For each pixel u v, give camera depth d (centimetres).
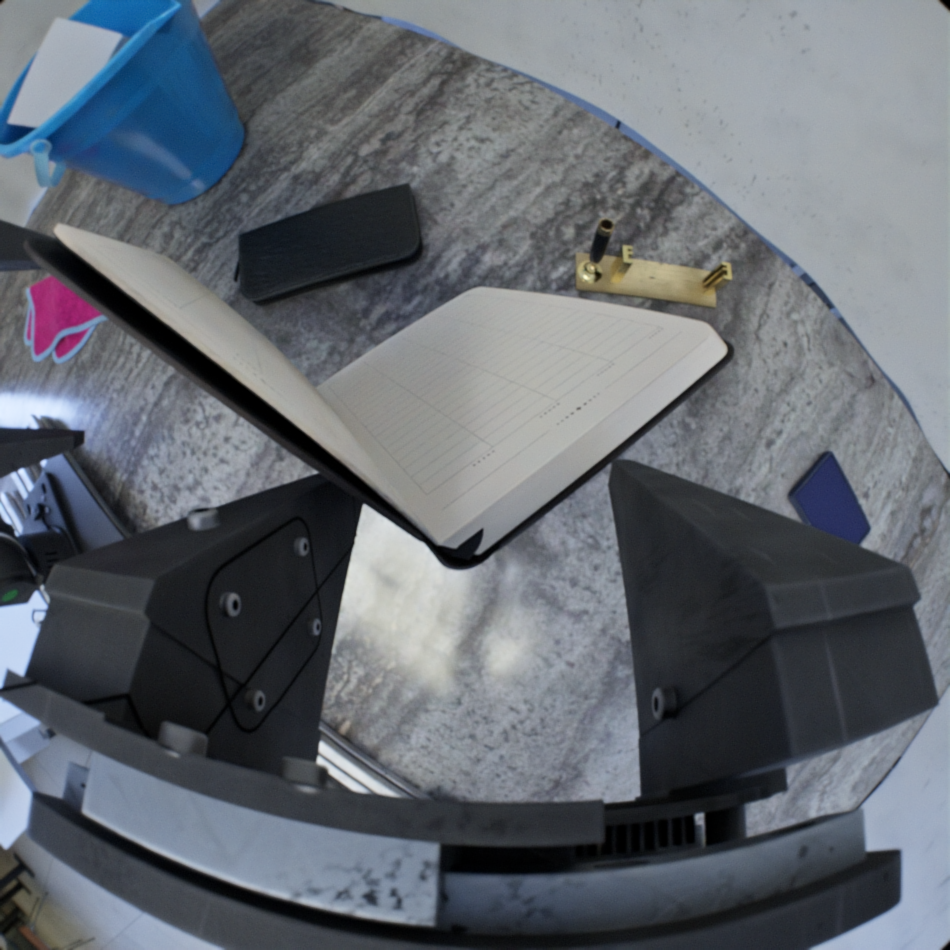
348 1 39.0
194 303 11.5
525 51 36.3
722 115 29.3
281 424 9.8
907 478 39.0
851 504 38.6
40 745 121.2
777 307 39.5
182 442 43.1
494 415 15.4
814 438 39.7
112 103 21.2
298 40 41.2
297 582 9.5
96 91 18.4
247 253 39.6
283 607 8.8
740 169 33.6
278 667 8.3
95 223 43.4
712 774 5.1
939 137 13.9
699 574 6.5
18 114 17.9
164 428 43.2
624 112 38.0
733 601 5.3
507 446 13.8
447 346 21.9
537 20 30.8
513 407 15.3
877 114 16.9
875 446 39.2
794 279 39.3
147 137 27.9
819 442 39.7
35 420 41.5
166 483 43.4
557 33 31.5
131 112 23.7
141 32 17.1
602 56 31.9
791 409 39.8
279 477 42.6
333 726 43.1
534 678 41.9
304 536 10.0
